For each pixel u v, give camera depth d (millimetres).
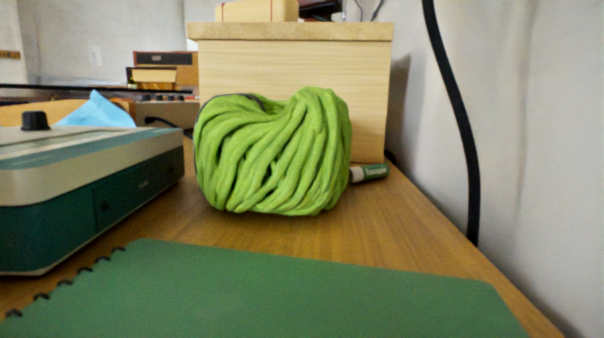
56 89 1528
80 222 146
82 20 3778
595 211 126
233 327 89
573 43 141
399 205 233
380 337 86
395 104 512
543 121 158
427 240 175
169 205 221
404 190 272
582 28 136
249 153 176
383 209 223
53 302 97
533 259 161
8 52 3054
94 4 3957
